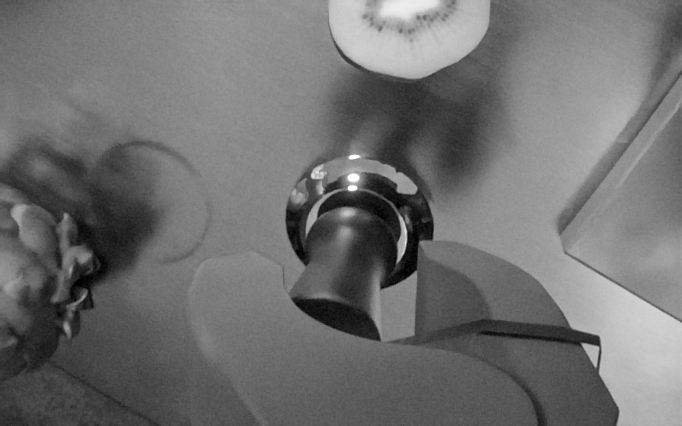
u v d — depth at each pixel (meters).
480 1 0.244
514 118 0.277
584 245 0.265
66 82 0.313
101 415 1.480
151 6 0.298
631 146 0.266
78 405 1.488
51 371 1.484
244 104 0.298
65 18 0.308
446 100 0.281
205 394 0.135
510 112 0.276
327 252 0.243
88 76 0.310
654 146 0.253
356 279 0.224
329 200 0.281
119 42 0.304
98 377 0.341
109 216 0.321
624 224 0.260
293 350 0.132
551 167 0.277
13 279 0.257
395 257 0.264
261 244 0.308
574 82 0.270
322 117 0.292
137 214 0.317
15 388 1.521
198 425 0.144
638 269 0.262
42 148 0.322
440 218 0.290
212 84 0.299
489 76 0.276
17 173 0.327
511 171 0.280
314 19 0.286
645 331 0.281
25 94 0.319
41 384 1.499
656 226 0.258
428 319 0.185
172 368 0.330
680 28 0.258
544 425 0.107
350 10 0.241
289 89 0.293
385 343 0.134
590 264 0.266
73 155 0.319
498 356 0.128
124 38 0.303
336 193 0.280
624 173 0.258
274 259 0.308
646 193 0.257
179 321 0.324
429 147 0.285
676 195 0.255
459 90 0.279
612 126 0.269
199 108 0.302
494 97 0.277
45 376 1.491
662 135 0.252
